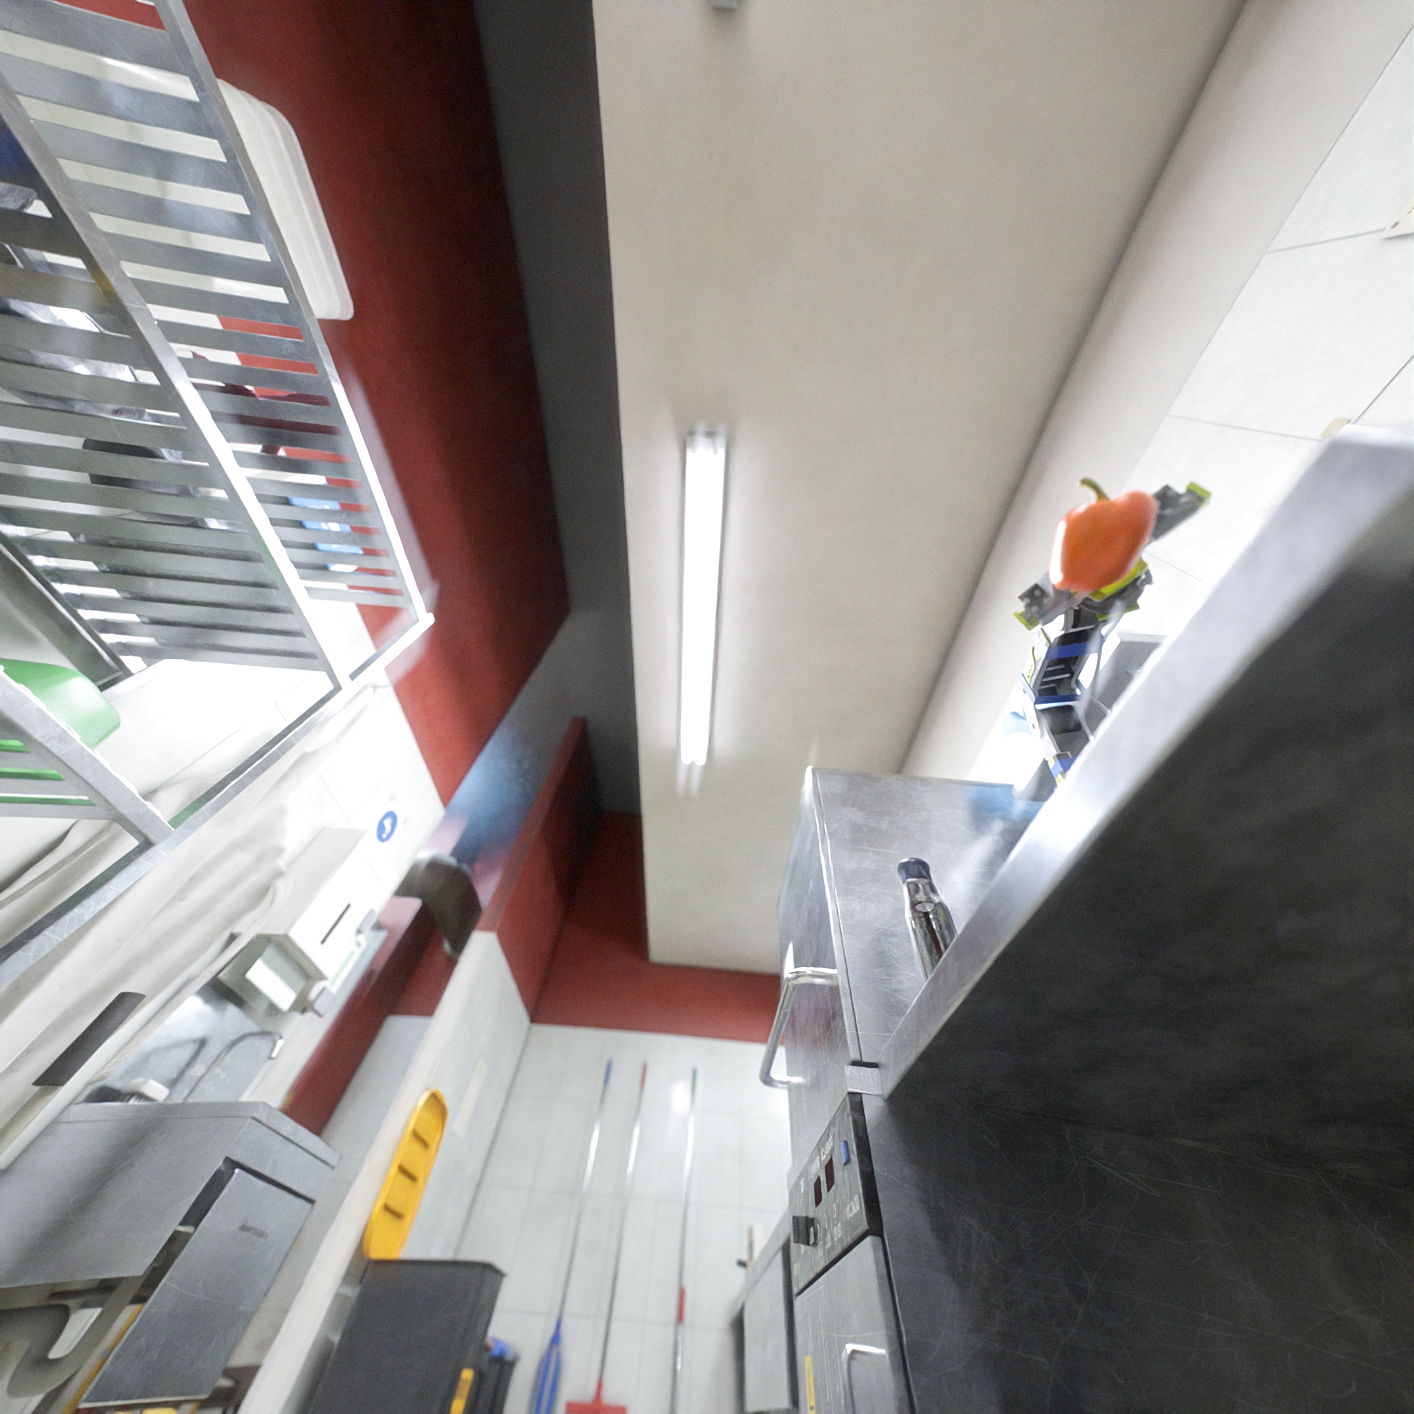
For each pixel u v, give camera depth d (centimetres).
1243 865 38.9
